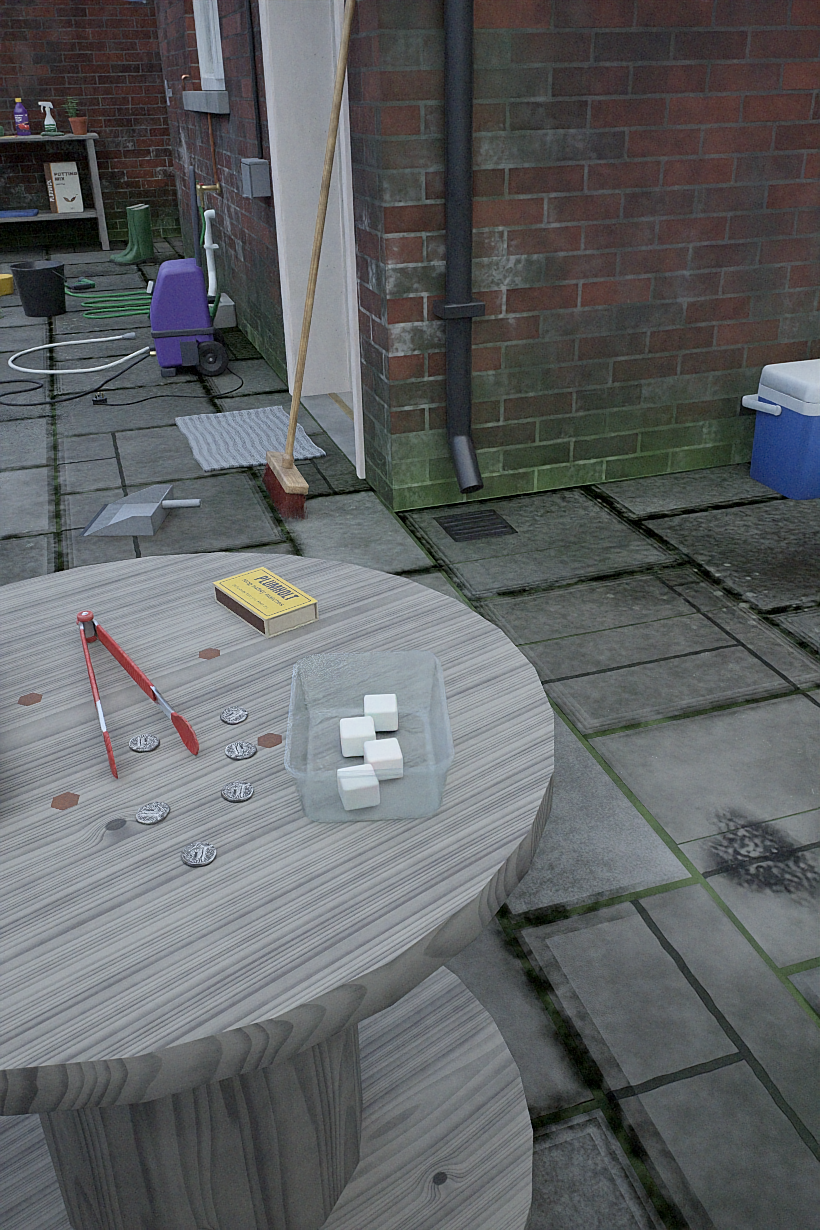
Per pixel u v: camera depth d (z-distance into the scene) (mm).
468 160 2476
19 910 692
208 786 810
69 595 1122
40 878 719
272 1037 614
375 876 714
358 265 2855
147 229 7095
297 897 697
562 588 2459
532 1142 1137
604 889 1544
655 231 2797
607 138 2644
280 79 3517
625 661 2145
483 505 2952
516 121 2554
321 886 706
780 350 3090
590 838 1648
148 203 8284
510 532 2758
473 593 2445
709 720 1942
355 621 1053
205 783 813
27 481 3214
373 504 2976
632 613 2336
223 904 693
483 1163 1116
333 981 631
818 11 2672
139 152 8105
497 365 2824
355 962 644
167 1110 887
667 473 3156
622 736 1900
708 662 2134
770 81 2714
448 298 2632
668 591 2432
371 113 2517
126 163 8110
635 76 2598
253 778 818
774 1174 1138
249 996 622
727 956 1421
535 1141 1179
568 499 2979
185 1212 953
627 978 1390
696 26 2591
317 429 3637
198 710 909
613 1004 1351
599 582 2484
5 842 755
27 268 5621
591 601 2394
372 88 2478
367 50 2467
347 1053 1029
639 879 1562
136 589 1132
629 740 1888
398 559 2629
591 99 2588
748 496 2968
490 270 2700
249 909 688
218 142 4869
